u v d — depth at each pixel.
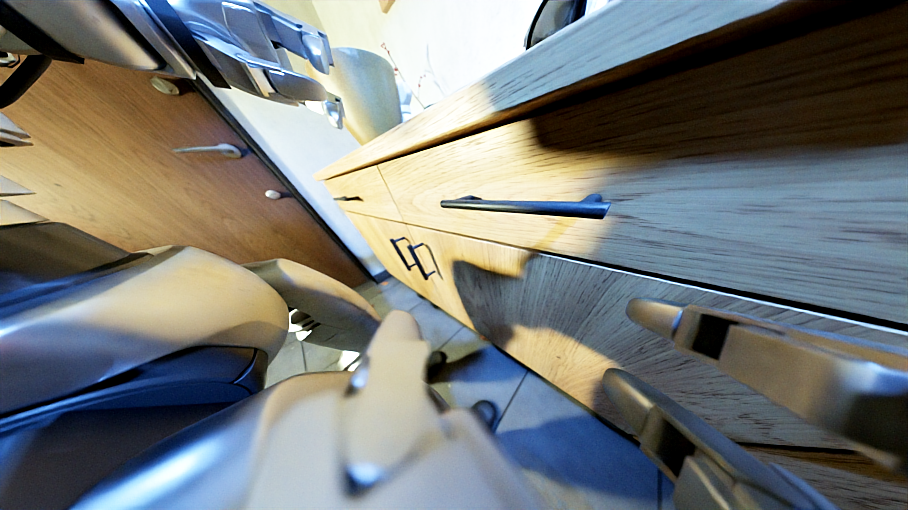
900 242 0.060
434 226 0.272
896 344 0.074
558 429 0.426
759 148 0.066
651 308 0.078
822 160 0.060
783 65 0.055
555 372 0.333
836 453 0.115
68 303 0.056
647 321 0.078
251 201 0.674
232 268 0.122
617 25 0.062
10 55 0.123
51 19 0.108
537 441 0.413
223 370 0.081
